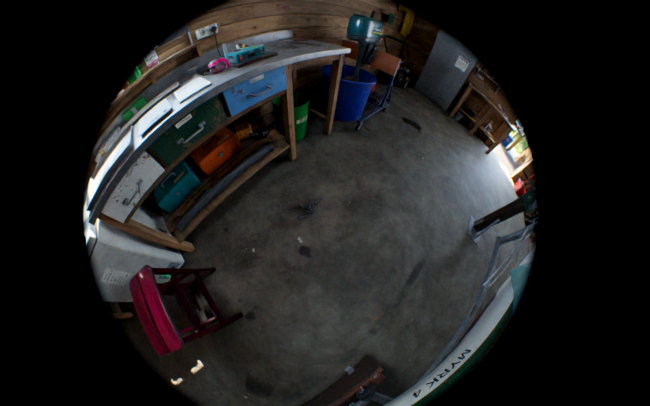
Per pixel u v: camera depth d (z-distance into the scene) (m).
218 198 0.991
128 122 0.383
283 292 0.980
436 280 1.012
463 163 1.546
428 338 0.822
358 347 0.837
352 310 0.945
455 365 0.241
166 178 0.815
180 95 0.407
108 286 0.343
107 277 0.336
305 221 1.166
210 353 0.743
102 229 0.311
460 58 1.006
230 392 0.604
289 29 0.737
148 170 0.420
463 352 0.277
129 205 0.401
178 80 0.528
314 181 1.291
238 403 0.557
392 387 0.657
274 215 1.174
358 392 0.511
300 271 1.037
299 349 0.829
